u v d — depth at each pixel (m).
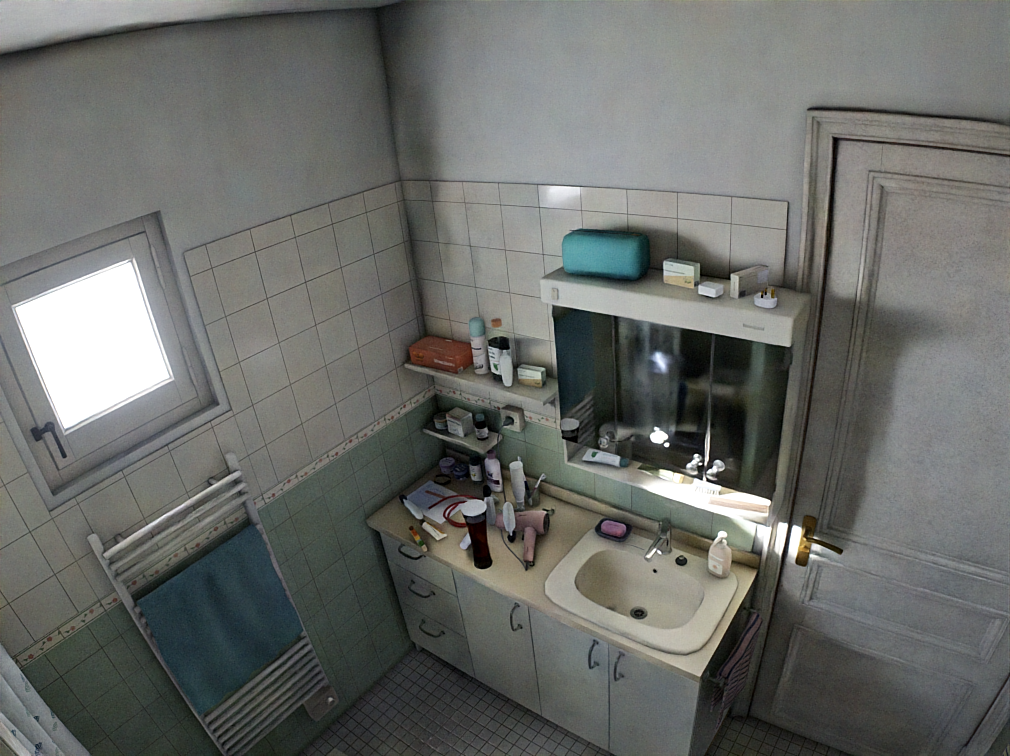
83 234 1.405
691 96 1.501
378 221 2.178
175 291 1.675
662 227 1.701
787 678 2.122
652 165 1.647
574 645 2.004
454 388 2.533
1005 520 1.432
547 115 1.769
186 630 1.750
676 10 1.421
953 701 1.725
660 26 1.464
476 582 2.193
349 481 2.321
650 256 1.762
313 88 1.850
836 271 1.470
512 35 1.716
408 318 2.399
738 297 1.516
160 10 1.187
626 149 1.672
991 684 1.611
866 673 1.907
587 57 1.616
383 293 2.270
